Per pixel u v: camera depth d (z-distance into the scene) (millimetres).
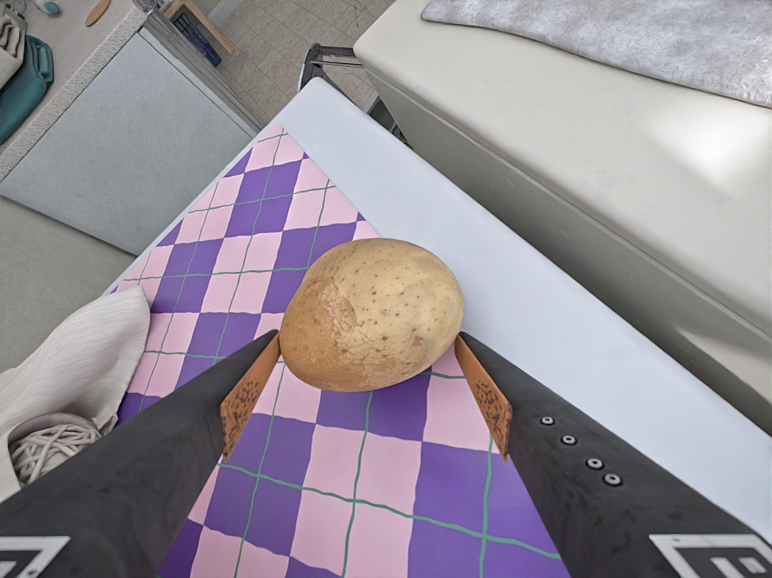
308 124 325
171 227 363
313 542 193
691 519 71
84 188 1153
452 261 217
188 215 356
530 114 235
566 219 244
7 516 69
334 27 2262
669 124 195
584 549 76
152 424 100
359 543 183
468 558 161
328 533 192
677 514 73
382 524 182
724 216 170
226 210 332
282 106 2202
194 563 219
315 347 163
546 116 230
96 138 1091
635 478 83
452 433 183
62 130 1042
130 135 1128
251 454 229
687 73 194
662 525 70
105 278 1172
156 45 1032
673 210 180
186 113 1166
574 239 258
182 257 335
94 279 1131
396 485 186
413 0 331
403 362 161
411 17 323
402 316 156
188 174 1280
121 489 77
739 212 168
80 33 1106
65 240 1156
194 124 1196
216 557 214
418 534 173
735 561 63
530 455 102
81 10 1208
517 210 311
